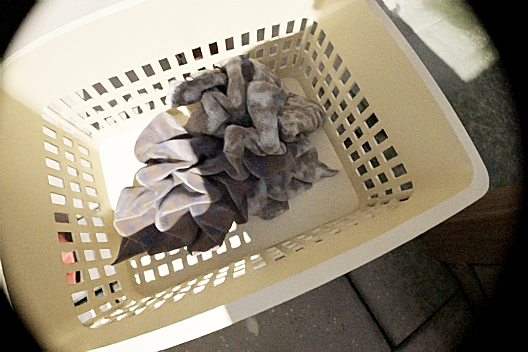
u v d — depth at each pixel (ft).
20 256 0.727
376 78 1.049
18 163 0.868
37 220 0.877
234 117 1.103
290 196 1.494
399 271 1.453
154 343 0.590
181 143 1.188
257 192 1.415
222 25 1.165
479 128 1.619
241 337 1.342
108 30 0.946
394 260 1.471
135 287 1.383
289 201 1.541
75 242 1.058
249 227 1.493
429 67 1.834
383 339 1.342
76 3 2.025
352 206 1.540
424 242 1.503
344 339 1.344
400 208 0.925
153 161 1.343
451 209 0.701
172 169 1.148
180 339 0.595
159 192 1.137
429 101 0.833
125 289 1.299
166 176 1.239
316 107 1.512
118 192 1.533
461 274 1.395
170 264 1.425
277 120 1.166
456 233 1.198
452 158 0.818
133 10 0.915
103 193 1.474
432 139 0.878
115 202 1.516
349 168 1.539
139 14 0.943
